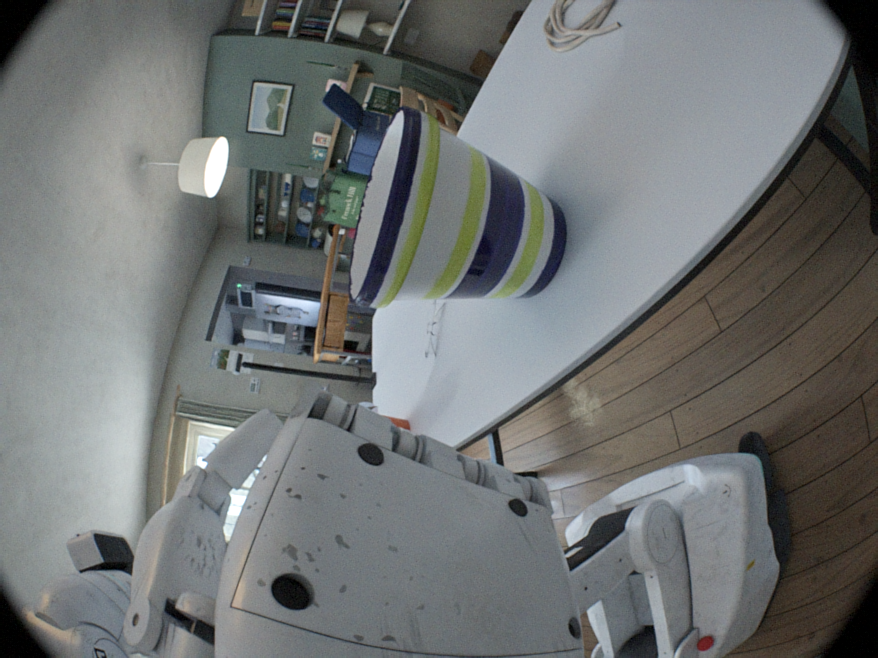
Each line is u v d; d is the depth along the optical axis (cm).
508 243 39.6
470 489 7.4
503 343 56.9
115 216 123.9
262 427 9.1
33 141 33.0
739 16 11.6
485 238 37.8
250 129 223.0
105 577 13.3
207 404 236.8
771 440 53.1
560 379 47.7
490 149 70.5
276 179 308.5
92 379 119.2
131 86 86.5
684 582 39.7
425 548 5.1
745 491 36.9
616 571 41.8
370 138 158.9
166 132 151.2
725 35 15.2
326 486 5.2
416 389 93.7
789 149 13.7
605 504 72.8
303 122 230.2
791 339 52.1
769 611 27.2
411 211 31.7
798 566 27.1
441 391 77.9
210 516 6.5
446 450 8.8
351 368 326.0
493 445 146.9
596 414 120.8
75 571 53.5
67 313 91.4
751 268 66.1
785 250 54.0
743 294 69.0
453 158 34.2
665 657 29.0
